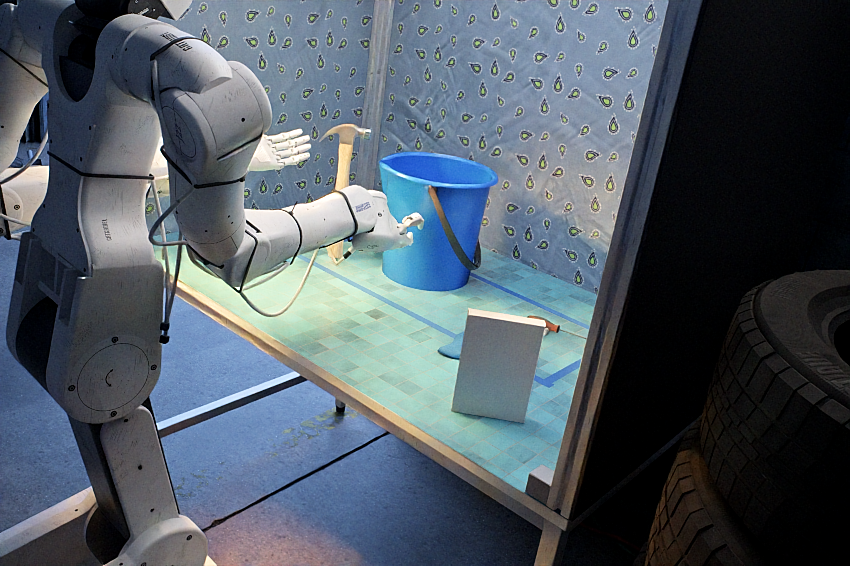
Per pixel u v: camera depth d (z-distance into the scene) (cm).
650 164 94.0
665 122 91.7
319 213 129.1
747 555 82.1
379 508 224.8
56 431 236.6
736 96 102.3
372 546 210.3
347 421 262.9
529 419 137.7
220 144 90.9
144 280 110.8
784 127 122.6
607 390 105.2
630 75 177.4
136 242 109.7
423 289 183.0
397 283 184.8
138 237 110.2
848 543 71.3
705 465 96.1
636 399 115.6
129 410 117.2
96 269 104.9
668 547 93.7
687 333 122.8
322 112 217.6
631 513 230.3
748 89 104.7
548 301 187.3
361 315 166.5
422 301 177.4
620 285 100.1
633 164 95.4
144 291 111.5
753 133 112.5
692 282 115.8
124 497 126.9
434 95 215.6
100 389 112.2
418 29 214.4
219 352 293.0
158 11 102.8
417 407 136.3
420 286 182.8
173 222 193.8
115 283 107.7
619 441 116.7
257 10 190.1
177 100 87.9
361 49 220.2
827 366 77.5
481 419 135.5
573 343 168.1
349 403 142.8
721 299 130.2
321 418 262.4
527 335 129.9
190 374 276.3
